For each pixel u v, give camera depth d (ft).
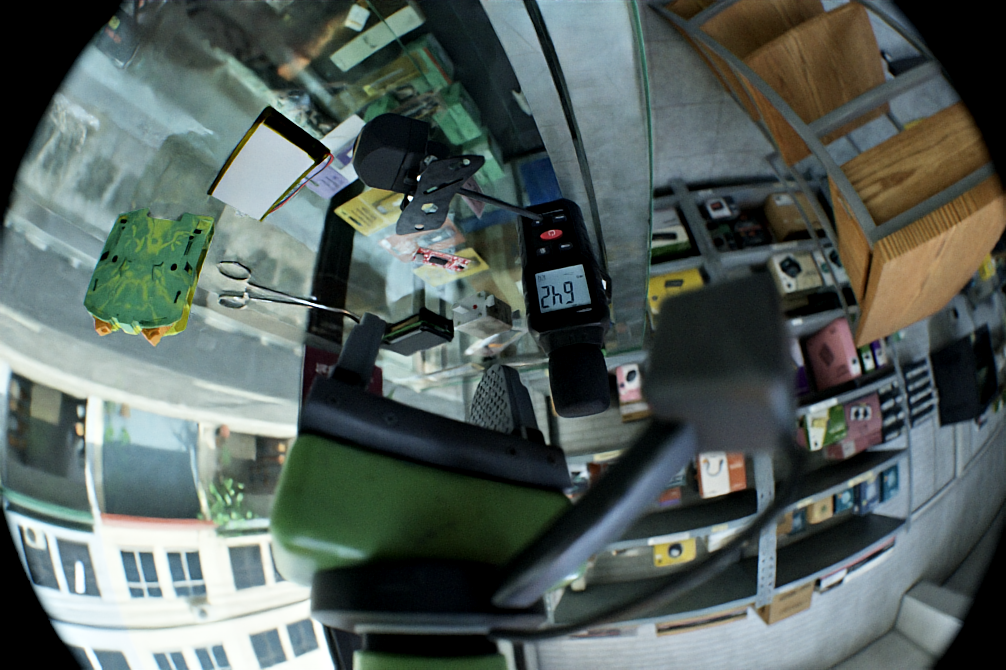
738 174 3.948
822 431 2.944
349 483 0.232
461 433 0.347
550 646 4.481
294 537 0.179
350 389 0.305
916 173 0.433
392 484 0.254
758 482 2.999
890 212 0.663
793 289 3.426
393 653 0.176
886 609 1.740
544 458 0.387
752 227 4.211
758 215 4.367
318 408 0.267
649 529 3.705
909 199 0.532
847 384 3.707
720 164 3.811
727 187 3.930
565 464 0.398
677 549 3.329
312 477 0.216
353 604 0.170
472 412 0.586
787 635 2.891
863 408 2.864
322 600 0.179
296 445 0.233
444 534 0.245
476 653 0.194
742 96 1.954
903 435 2.838
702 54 1.995
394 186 0.489
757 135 3.092
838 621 2.410
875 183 0.701
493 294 1.070
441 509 0.262
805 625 2.787
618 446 5.094
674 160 3.866
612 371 4.385
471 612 0.180
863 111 0.587
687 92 2.701
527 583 0.179
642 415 4.495
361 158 0.417
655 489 0.168
